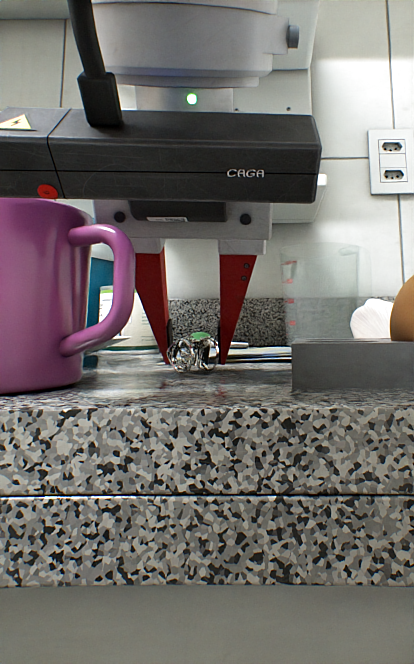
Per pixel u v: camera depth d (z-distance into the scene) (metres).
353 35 0.811
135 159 0.159
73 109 0.174
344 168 0.773
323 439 0.159
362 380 0.213
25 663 0.172
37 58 0.822
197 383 0.238
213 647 0.171
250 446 0.159
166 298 0.295
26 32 0.830
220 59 0.194
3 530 0.157
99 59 0.148
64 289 0.221
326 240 0.754
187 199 0.170
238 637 0.171
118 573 0.154
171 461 0.159
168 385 0.231
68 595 0.175
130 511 0.156
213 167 0.161
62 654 0.173
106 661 0.172
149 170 0.162
